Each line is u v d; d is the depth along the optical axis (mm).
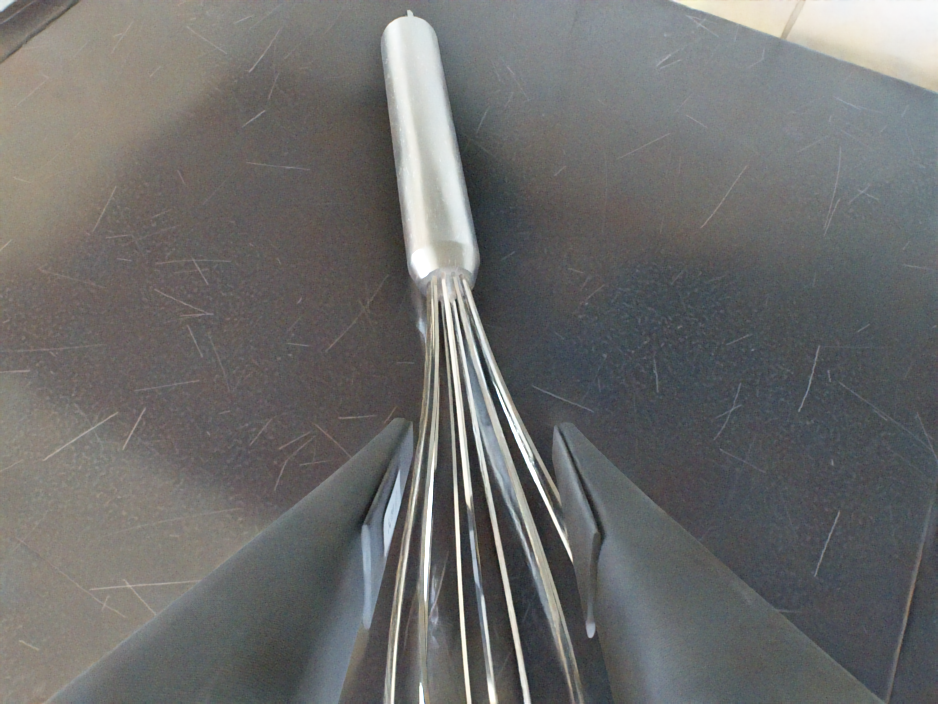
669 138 242
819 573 173
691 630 71
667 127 244
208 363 197
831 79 257
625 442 189
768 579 172
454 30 266
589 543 101
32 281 209
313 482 182
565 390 196
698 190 231
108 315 204
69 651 162
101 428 188
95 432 187
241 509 178
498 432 149
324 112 244
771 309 209
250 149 235
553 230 222
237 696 60
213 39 261
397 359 199
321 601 80
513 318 206
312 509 102
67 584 169
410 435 152
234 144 236
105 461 183
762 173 235
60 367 196
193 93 247
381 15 269
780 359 201
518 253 217
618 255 218
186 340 201
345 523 98
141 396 192
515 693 159
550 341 203
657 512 103
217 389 194
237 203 225
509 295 210
